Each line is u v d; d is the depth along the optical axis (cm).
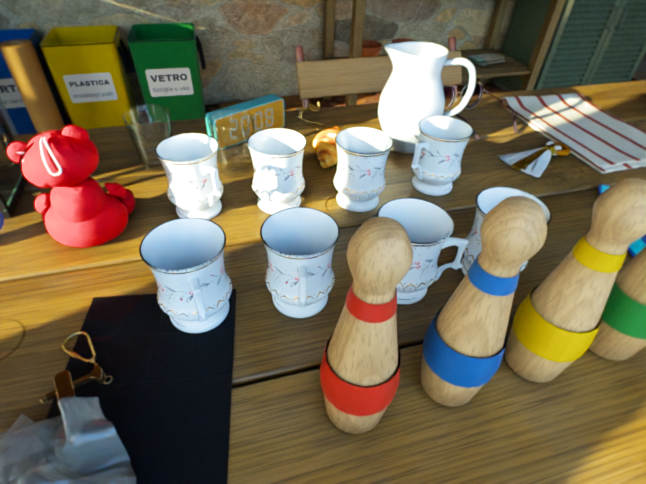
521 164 75.1
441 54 71.1
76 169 48.3
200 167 54.9
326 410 38.3
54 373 41.5
